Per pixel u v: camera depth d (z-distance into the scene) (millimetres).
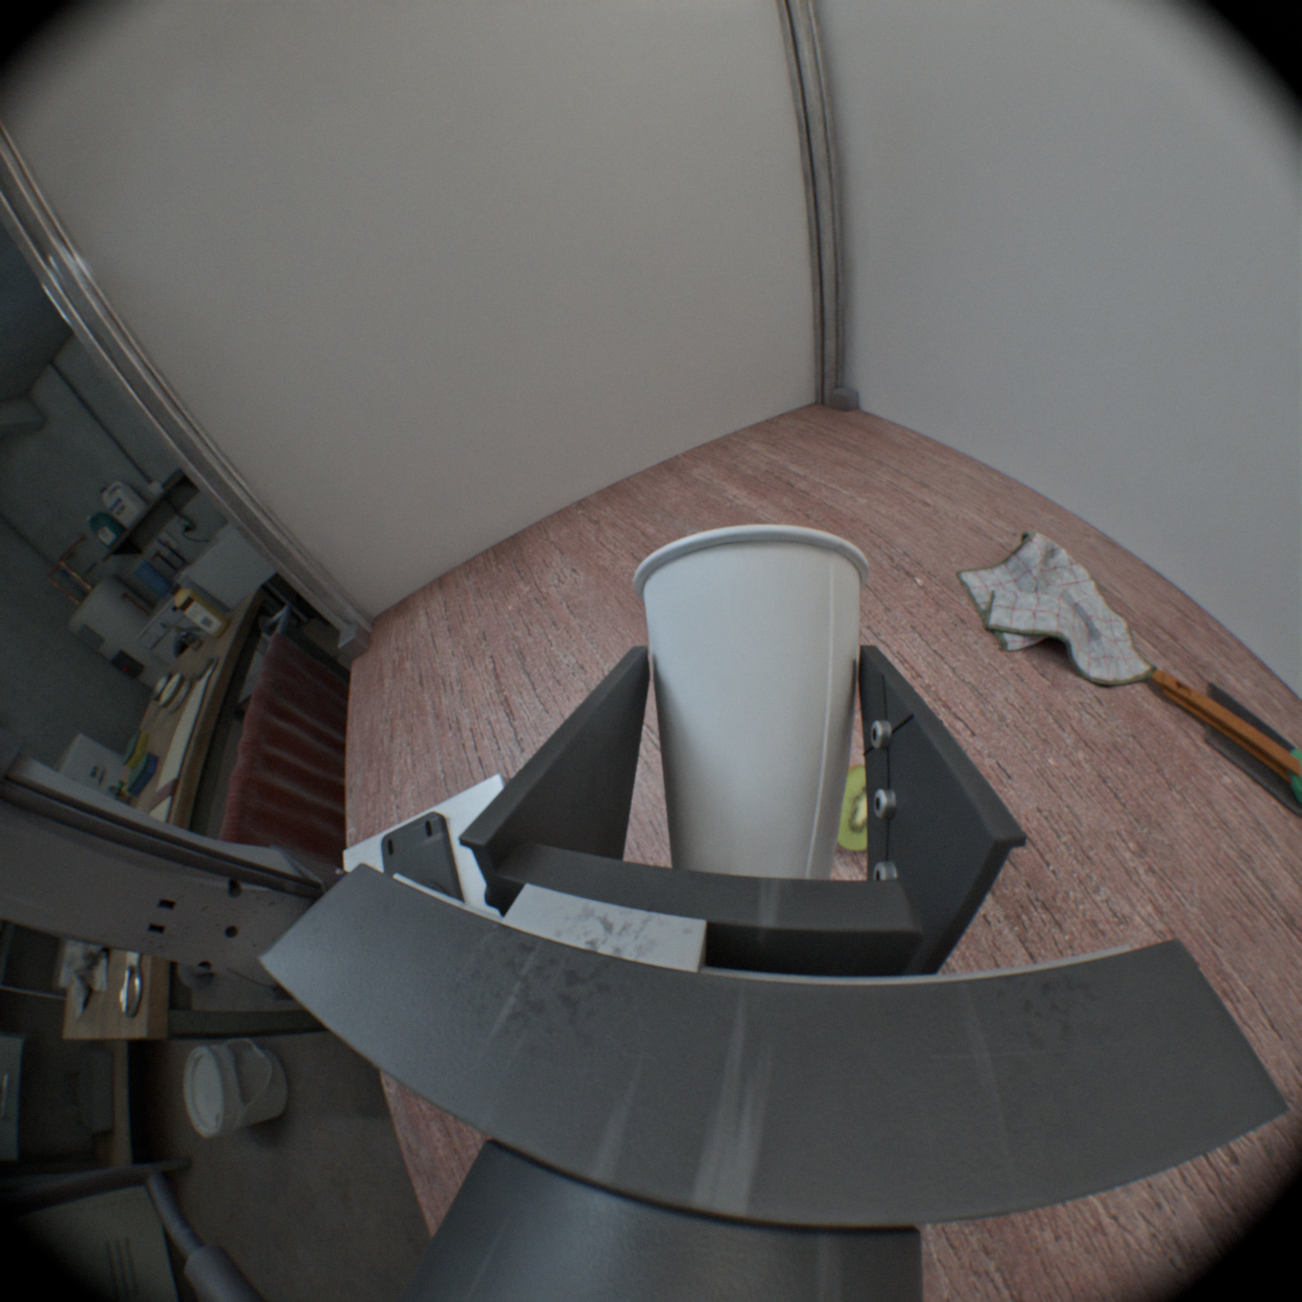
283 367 302
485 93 190
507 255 336
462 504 531
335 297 284
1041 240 196
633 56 194
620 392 519
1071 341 239
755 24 170
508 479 539
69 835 50
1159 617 231
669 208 353
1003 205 203
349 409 374
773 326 527
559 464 558
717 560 97
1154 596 245
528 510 587
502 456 512
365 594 543
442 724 401
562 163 277
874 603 356
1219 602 187
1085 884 155
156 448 1256
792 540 92
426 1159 137
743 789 87
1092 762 199
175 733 548
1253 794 106
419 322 348
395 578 553
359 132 173
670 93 237
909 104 185
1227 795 121
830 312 501
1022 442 370
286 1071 642
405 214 258
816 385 634
